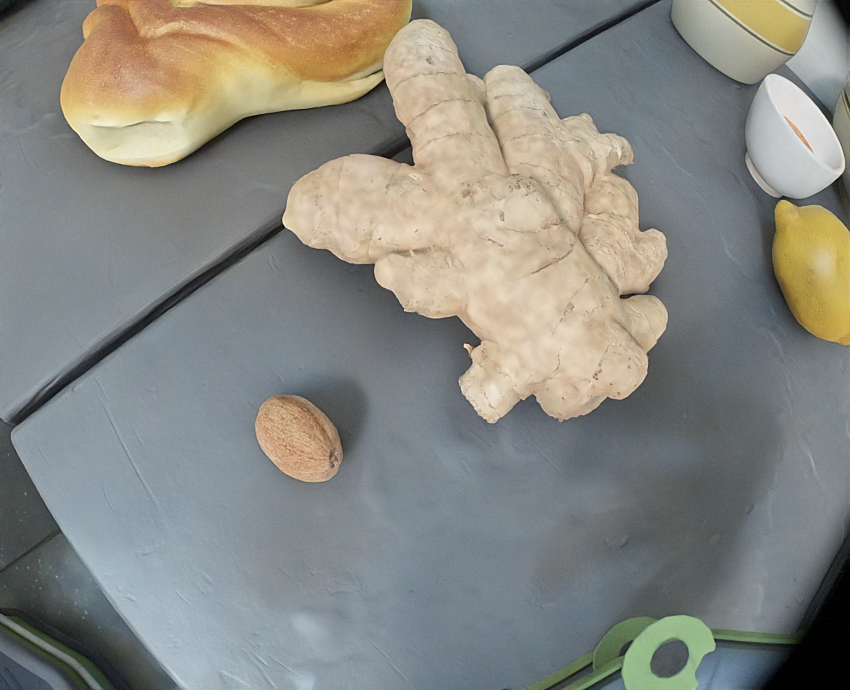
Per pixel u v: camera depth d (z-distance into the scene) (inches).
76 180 7.50
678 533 5.30
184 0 6.92
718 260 7.02
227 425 6.02
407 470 5.81
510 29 9.14
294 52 6.80
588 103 8.32
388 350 6.41
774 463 5.57
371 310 6.63
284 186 7.40
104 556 5.30
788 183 6.76
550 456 5.84
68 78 7.05
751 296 6.75
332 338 6.48
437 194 5.88
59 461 5.75
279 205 7.26
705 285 6.82
